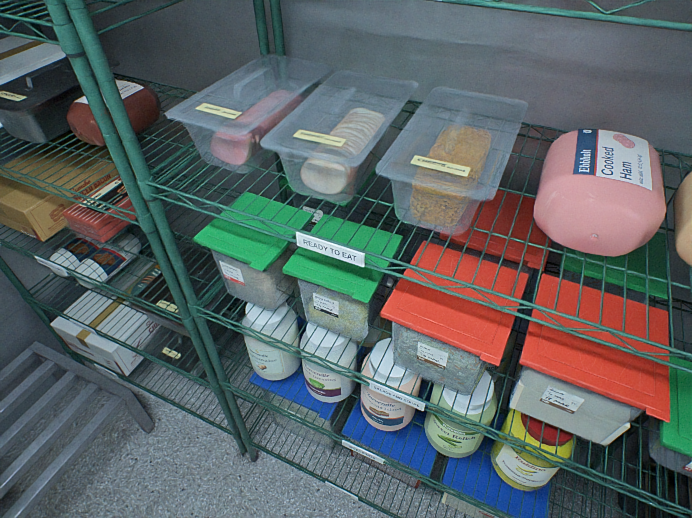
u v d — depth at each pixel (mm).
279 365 1269
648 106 869
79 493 1668
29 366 1838
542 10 381
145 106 1106
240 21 1140
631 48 821
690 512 744
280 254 933
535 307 600
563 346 751
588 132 689
